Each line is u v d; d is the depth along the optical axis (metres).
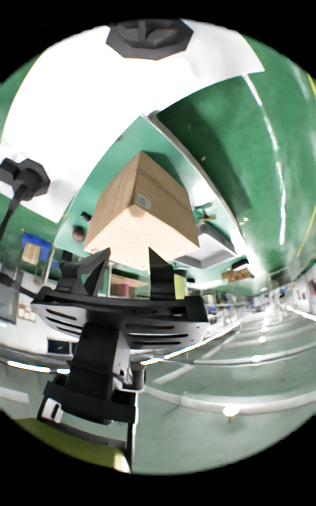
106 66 0.122
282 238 2.212
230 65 0.106
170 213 0.272
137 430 0.888
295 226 1.827
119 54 0.090
